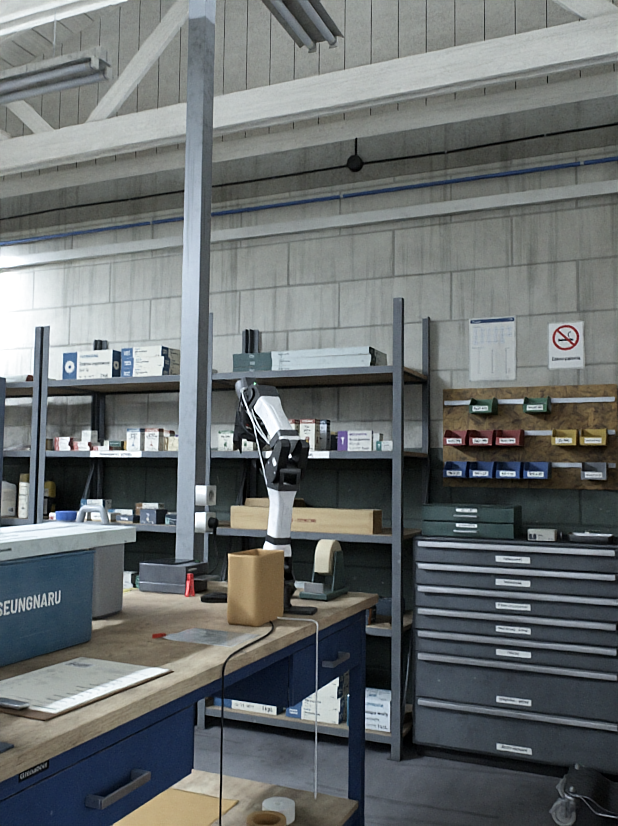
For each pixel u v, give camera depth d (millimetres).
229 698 1975
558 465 3628
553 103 3789
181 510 2640
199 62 2740
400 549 3393
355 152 4164
